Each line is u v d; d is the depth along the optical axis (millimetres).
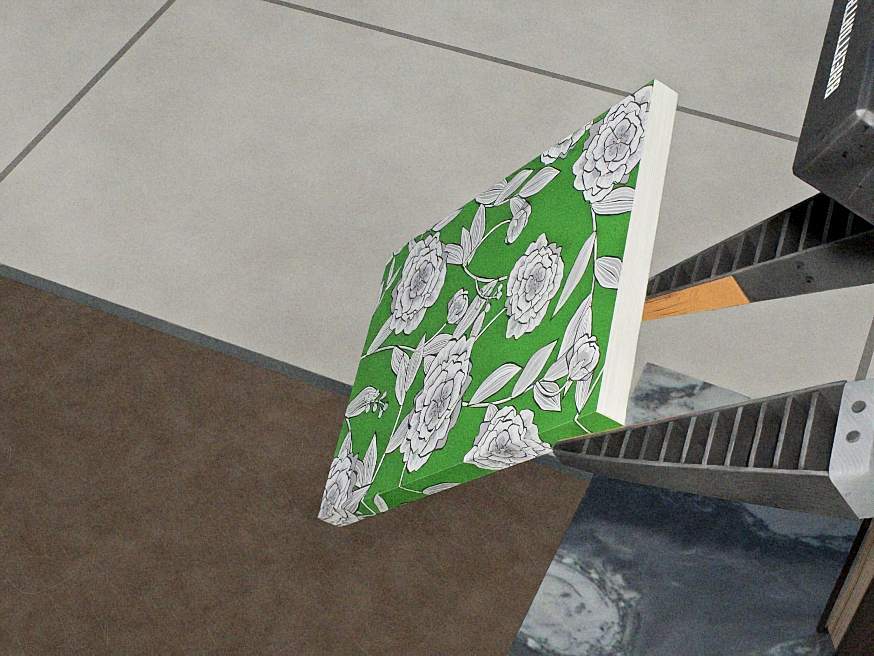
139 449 1891
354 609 1720
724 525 908
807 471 387
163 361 1998
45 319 2056
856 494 383
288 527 1803
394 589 1739
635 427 454
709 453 421
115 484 1852
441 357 582
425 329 610
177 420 1924
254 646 1686
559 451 474
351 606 1723
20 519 1815
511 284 554
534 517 1810
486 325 558
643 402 979
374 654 1678
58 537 1795
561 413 476
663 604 869
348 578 1750
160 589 1742
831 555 892
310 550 1779
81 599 1733
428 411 570
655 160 510
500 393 521
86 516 1817
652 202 502
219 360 1998
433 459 547
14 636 1698
